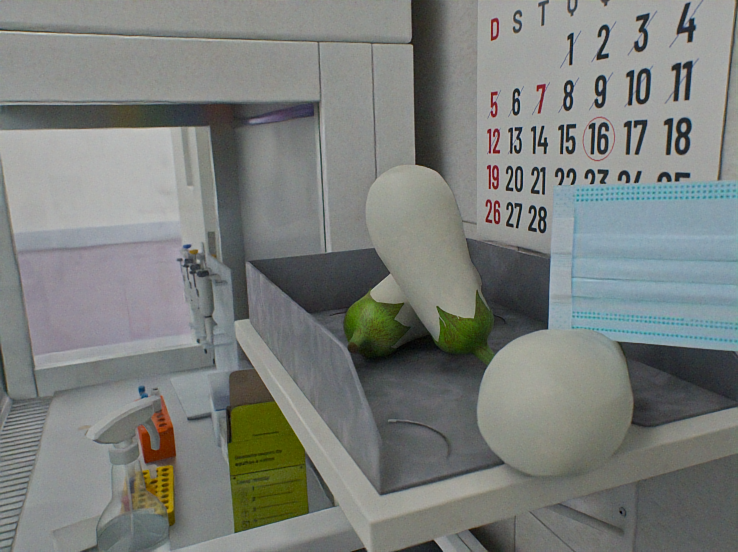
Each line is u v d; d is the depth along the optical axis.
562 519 0.622
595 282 0.388
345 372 0.350
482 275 0.683
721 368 0.417
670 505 0.490
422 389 0.444
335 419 0.379
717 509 0.450
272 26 0.628
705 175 0.424
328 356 0.378
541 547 0.662
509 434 0.303
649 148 0.464
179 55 0.601
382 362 0.500
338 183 0.684
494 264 0.658
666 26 0.440
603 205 0.387
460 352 0.471
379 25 0.669
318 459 0.378
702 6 0.413
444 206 0.474
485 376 0.329
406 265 0.471
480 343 0.467
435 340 0.474
